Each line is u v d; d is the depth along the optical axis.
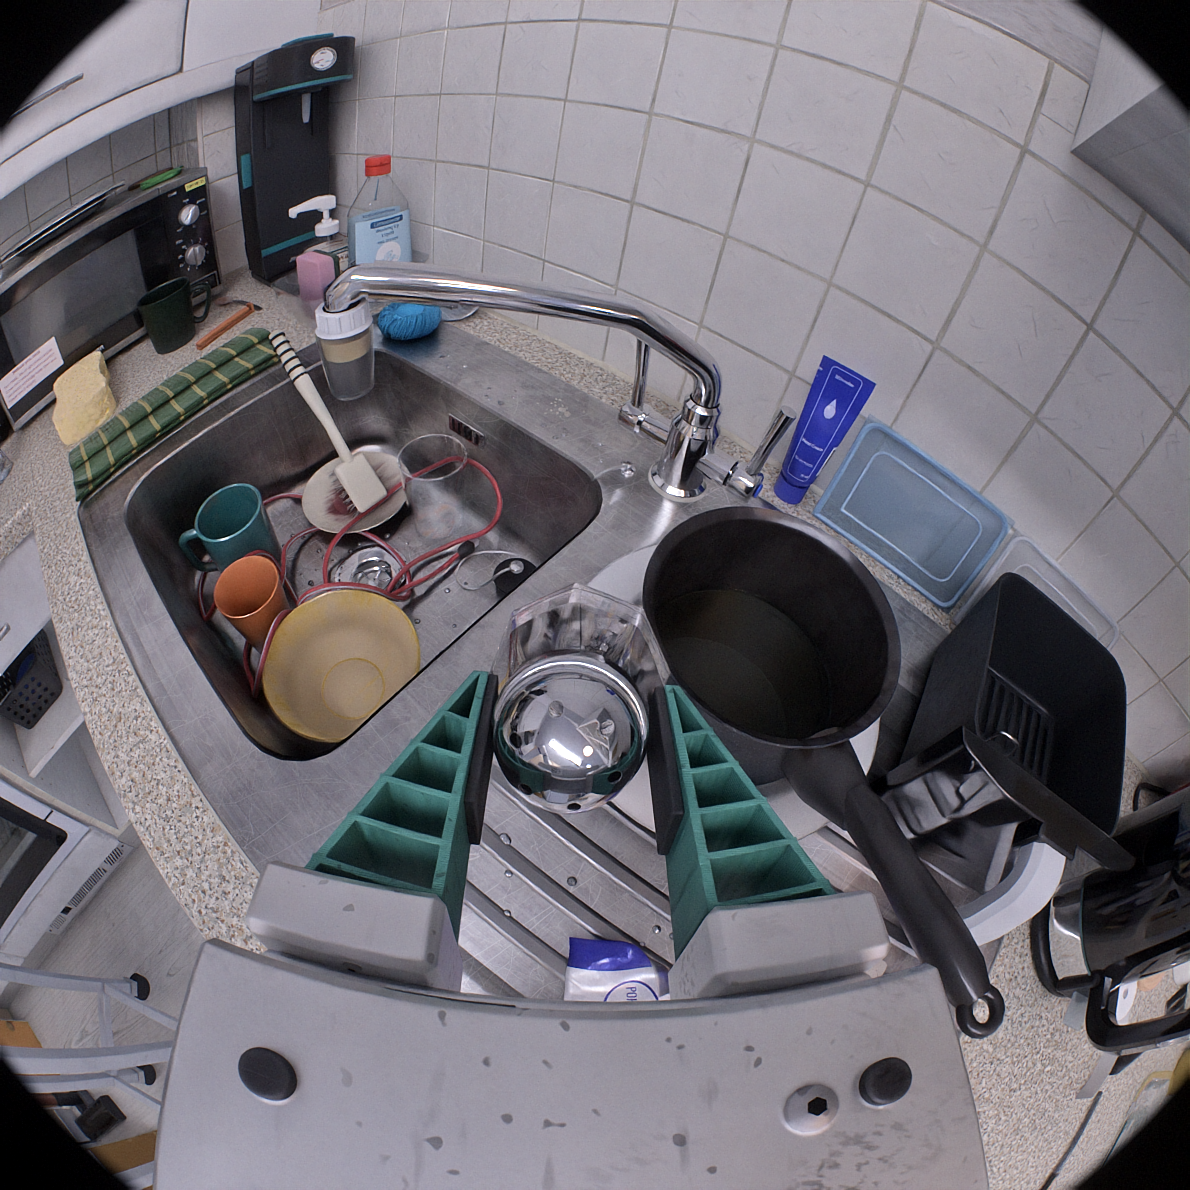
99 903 0.738
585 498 0.493
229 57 0.327
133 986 0.603
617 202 0.438
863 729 0.260
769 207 0.361
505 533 0.605
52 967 0.544
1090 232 0.195
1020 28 0.105
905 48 0.184
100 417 0.439
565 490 0.514
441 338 0.586
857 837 0.224
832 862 0.315
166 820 0.251
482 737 0.093
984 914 0.219
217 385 0.481
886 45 0.191
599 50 0.315
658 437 0.456
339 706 0.463
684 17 0.254
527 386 0.545
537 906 0.280
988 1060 0.210
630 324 0.332
